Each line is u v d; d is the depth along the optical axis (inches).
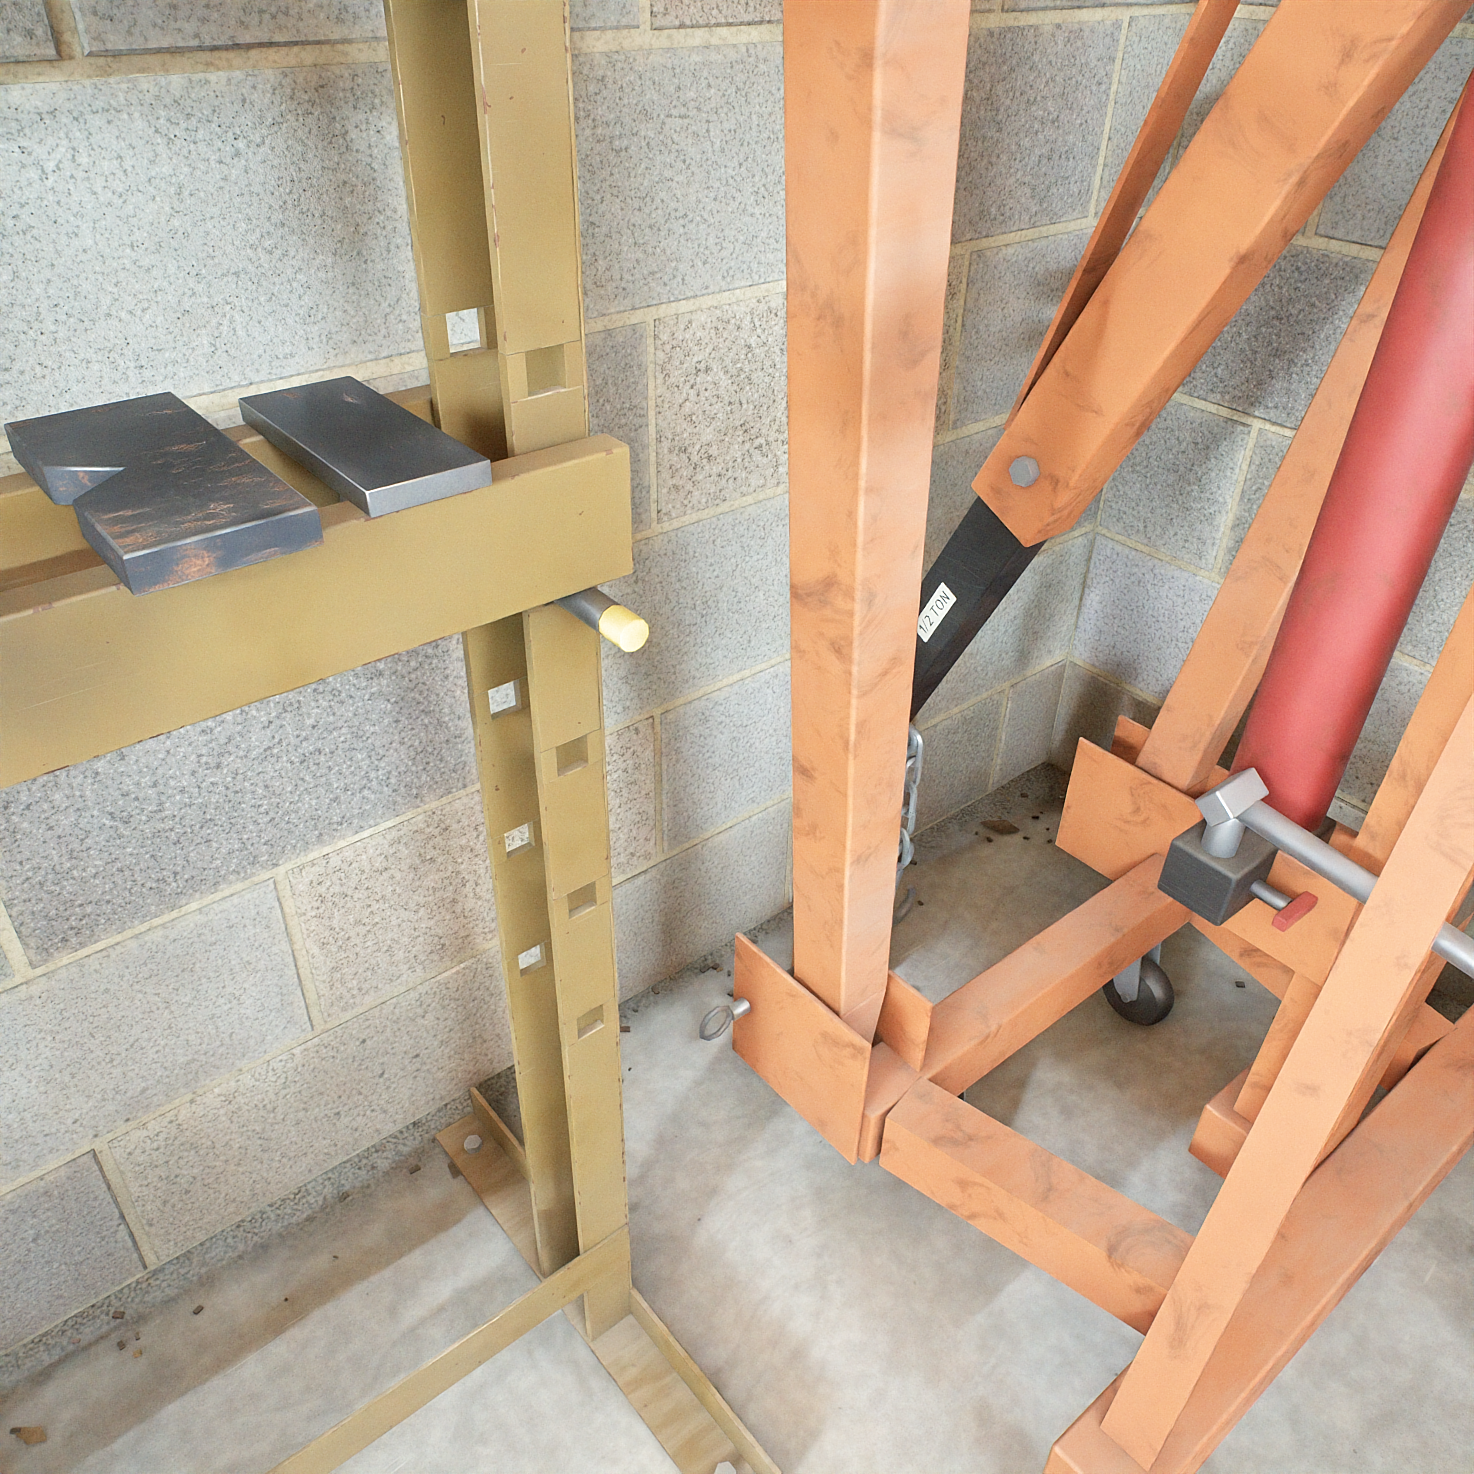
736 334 43.35
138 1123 42.45
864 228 23.03
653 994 57.90
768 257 42.70
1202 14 31.80
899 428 26.71
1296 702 35.86
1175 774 53.85
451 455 22.91
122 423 23.23
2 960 36.21
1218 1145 44.12
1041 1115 52.74
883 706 32.85
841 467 27.23
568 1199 44.33
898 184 22.70
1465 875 27.22
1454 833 27.33
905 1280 46.33
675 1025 56.48
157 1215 44.73
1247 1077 42.69
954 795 68.83
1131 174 35.05
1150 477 61.35
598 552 25.61
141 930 38.99
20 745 19.66
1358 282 50.44
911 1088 44.26
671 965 58.51
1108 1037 56.43
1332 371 45.28
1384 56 28.47
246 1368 43.07
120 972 38.99
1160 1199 49.45
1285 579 48.30
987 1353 44.07
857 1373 43.38
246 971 42.24
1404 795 34.45
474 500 23.06
